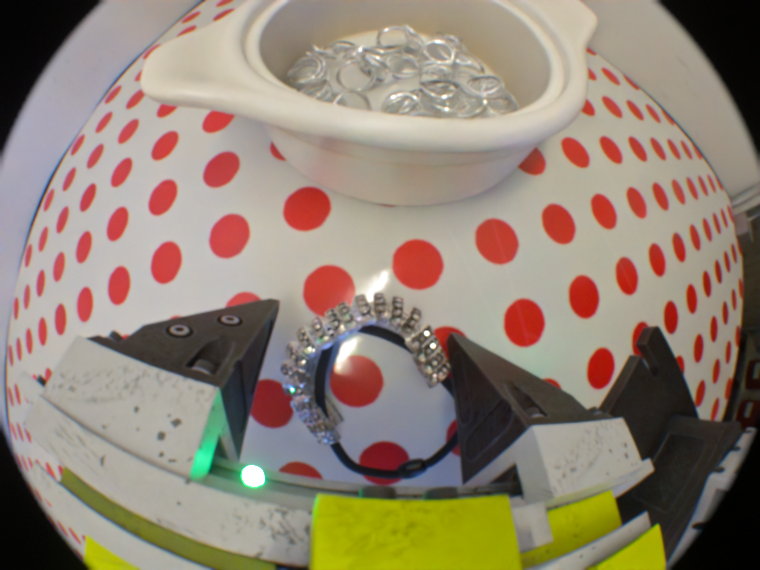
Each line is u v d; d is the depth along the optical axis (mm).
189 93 70
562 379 134
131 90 159
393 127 75
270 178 145
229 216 142
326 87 125
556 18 90
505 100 139
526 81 124
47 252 136
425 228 143
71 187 145
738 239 153
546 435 61
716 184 166
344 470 126
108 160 147
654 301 141
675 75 123
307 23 124
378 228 142
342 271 139
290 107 75
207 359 67
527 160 151
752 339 540
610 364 135
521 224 145
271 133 113
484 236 143
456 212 144
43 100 82
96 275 135
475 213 145
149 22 143
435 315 137
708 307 142
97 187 144
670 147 164
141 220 141
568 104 79
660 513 71
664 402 121
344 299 137
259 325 89
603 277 142
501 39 125
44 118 97
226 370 61
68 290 133
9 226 105
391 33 156
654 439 118
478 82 138
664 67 127
